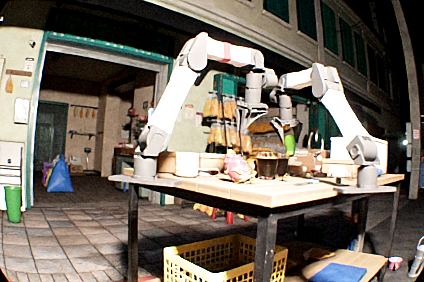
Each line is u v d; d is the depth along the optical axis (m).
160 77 4.737
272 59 4.155
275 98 1.198
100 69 7.473
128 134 9.745
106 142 8.422
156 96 4.872
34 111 3.422
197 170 1.025
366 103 6.794
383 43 12.301
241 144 4.422
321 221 3.699
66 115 8.338
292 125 1.157
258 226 0.688
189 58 0.798
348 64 9.200
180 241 2.673
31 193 3.370
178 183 0.742
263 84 0.999
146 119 5.795
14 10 2.909
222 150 5.071
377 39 11.789
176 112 0.798
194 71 0.821
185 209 4.310
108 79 8.477
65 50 3.703
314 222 3.628
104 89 8.693
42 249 1.921
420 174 5.628
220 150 5.038
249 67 0.981
